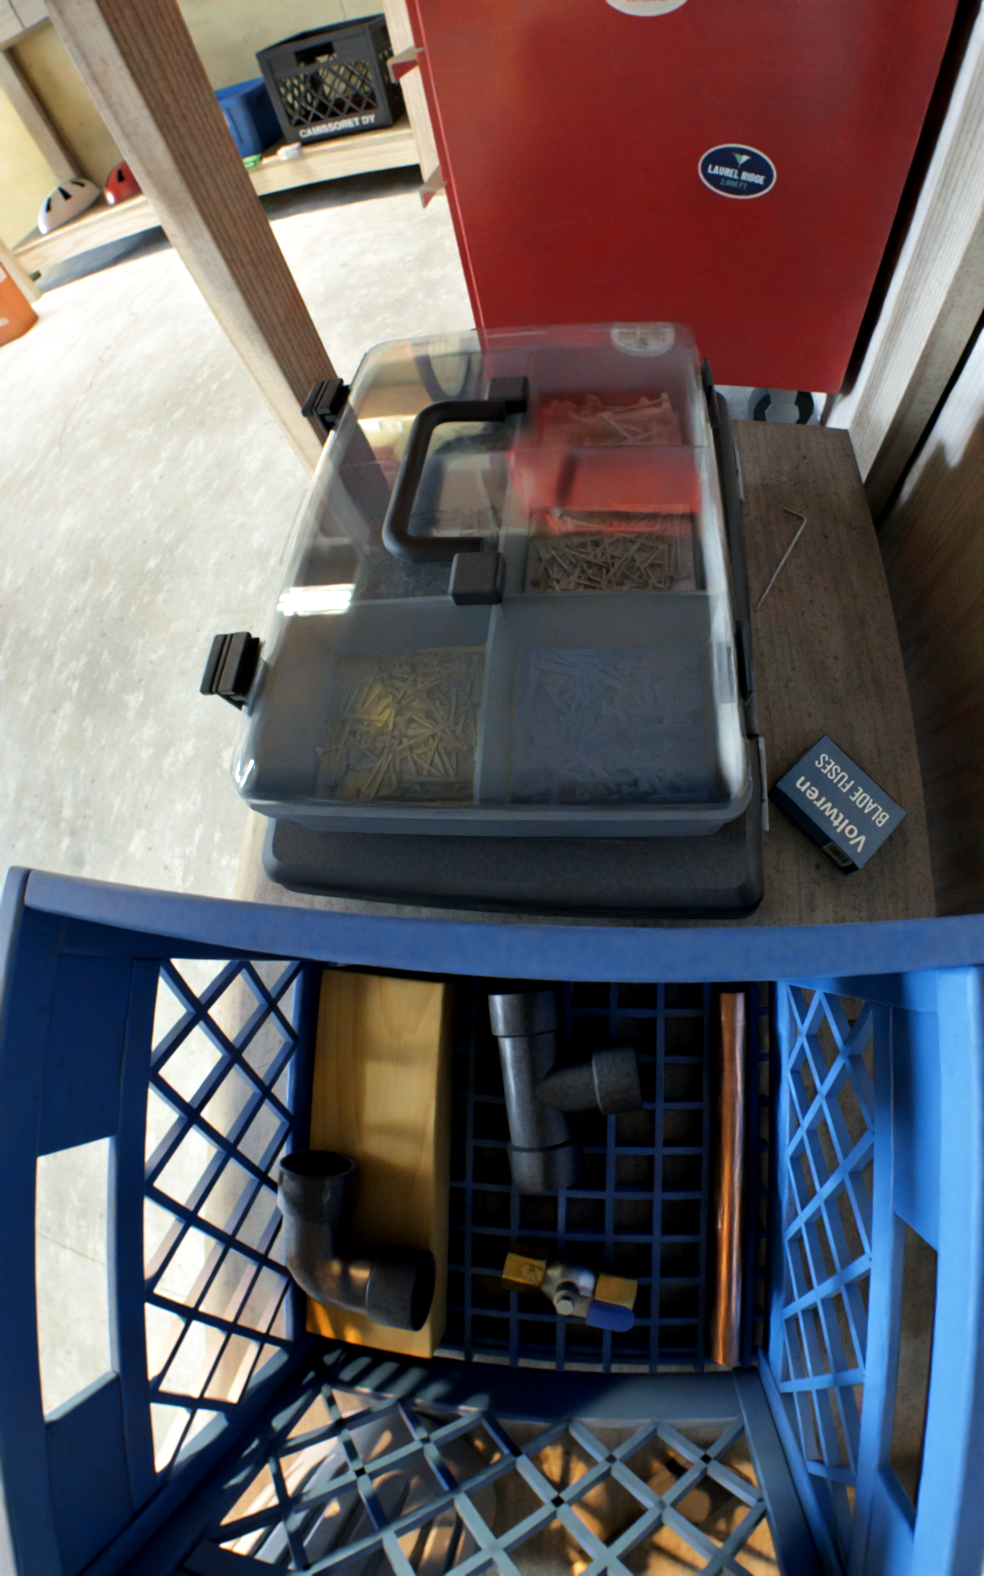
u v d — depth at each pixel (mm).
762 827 322
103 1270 414
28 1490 71
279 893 416
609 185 450
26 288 1239
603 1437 264
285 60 907
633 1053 324
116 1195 161
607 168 433
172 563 771
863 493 552
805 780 412
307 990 339
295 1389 219
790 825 431
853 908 406
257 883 419
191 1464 138
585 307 585
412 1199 292
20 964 139
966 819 442
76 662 711
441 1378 257
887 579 610
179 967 555
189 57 225
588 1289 276
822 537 530
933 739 507
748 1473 248
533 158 423
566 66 343
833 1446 162
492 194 456
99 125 1141
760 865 307
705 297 567
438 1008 337
